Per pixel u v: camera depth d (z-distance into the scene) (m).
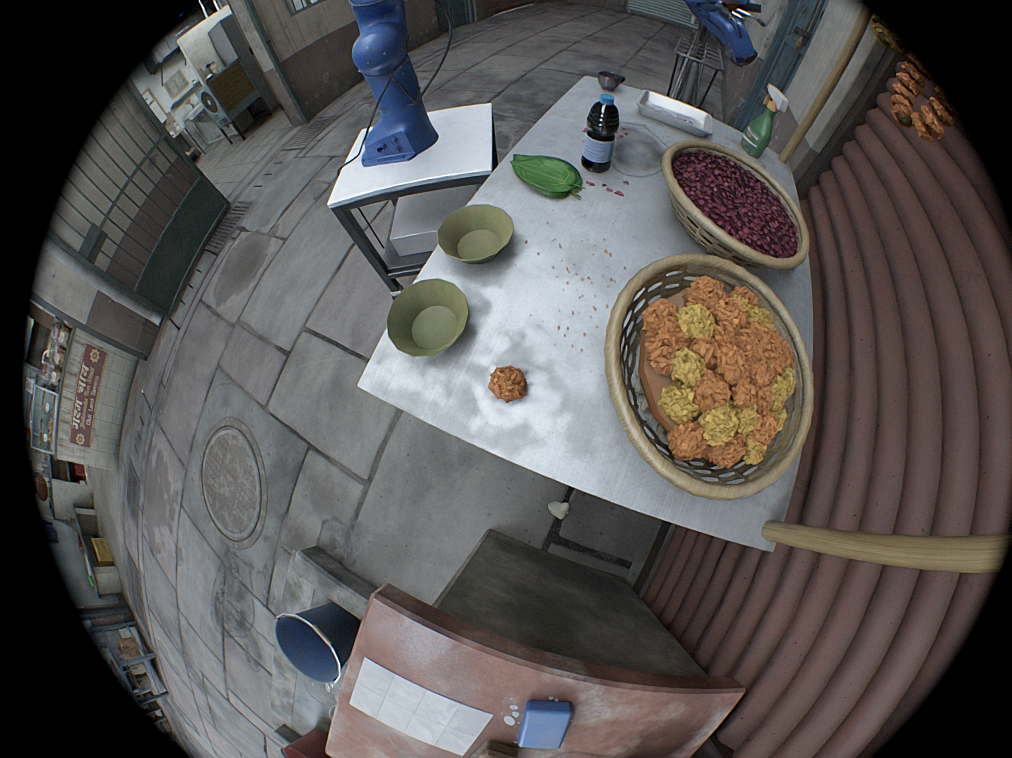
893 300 0.291
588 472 0.391
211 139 2.076
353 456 1.042
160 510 0.921
